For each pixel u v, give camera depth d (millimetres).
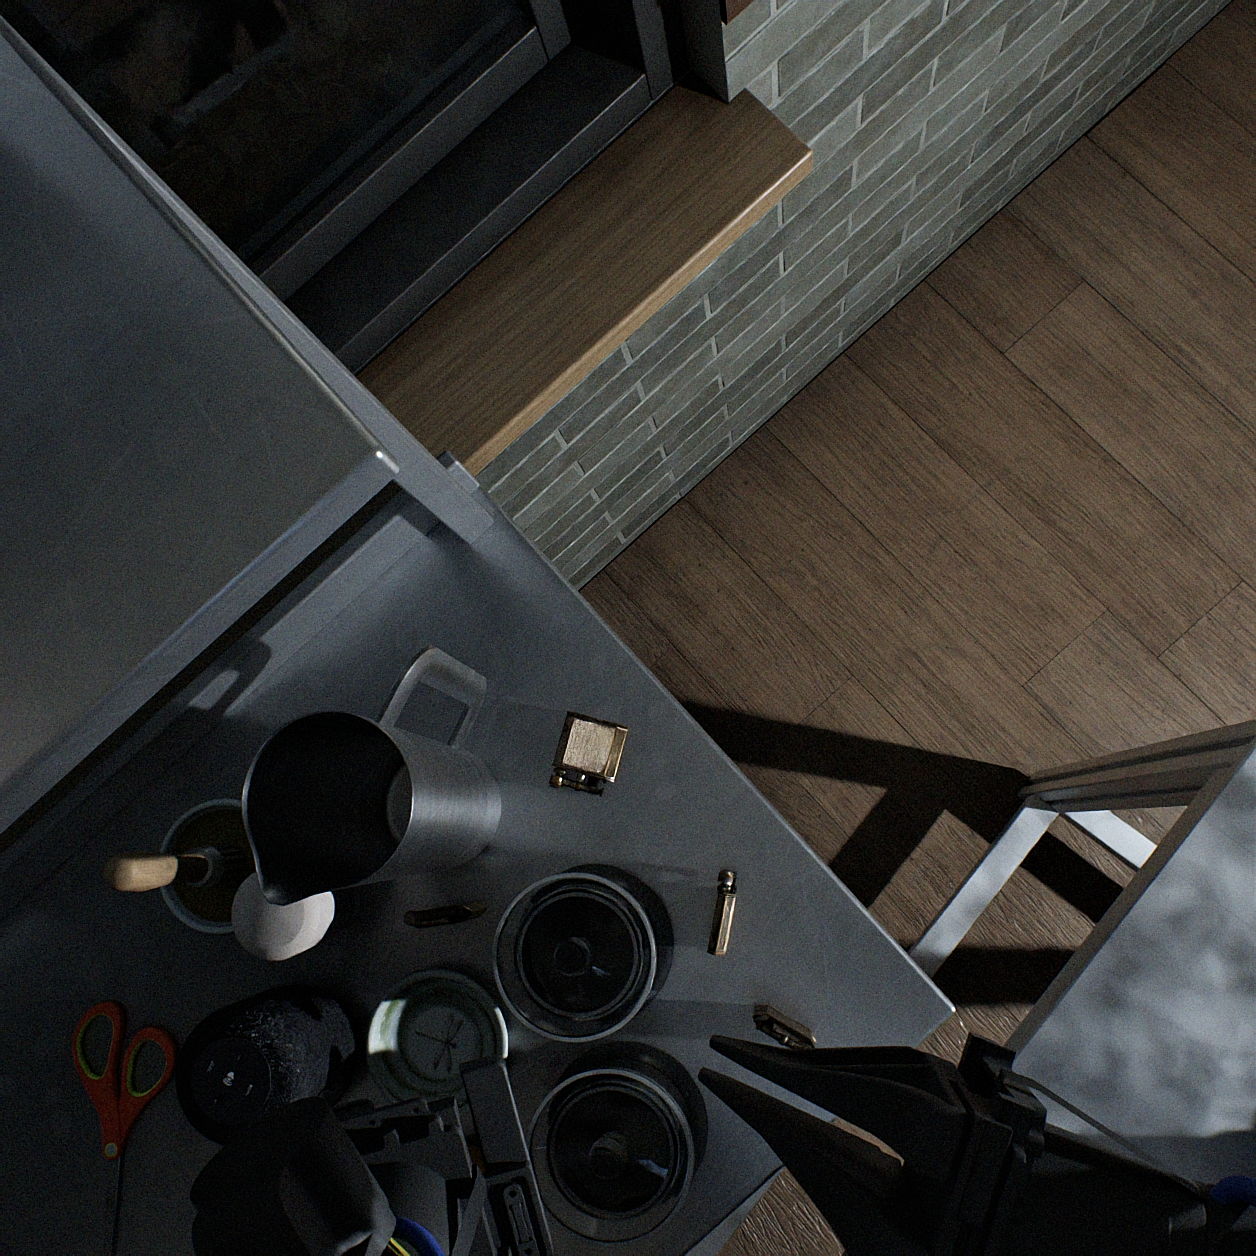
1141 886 798
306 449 308
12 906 901
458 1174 563
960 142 1419
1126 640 1644
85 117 333
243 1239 429
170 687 967
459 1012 841
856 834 1656
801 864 832
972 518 1696
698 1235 806
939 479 1710
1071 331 1716
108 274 324
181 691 849
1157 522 1661
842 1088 413
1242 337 1681
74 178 329
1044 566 1673
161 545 310
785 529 1730
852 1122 407
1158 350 1695
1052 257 1734
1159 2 1530
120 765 847
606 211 974
